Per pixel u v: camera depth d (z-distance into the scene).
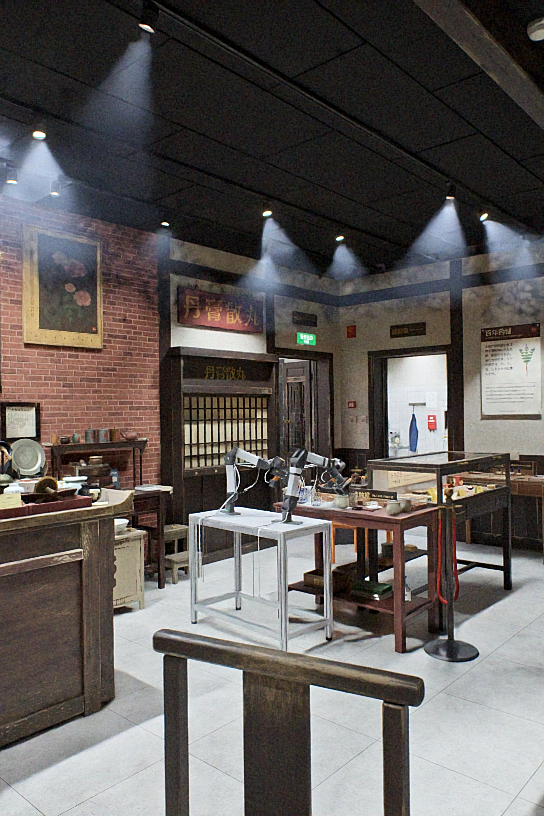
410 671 3.370
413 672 3.357
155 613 4.402
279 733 1.064
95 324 5.060
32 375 4.667
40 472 4.299
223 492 6.077
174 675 1.153
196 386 5.706
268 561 5.875
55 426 4.800
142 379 5.423
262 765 1.080
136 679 3.318
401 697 0.949
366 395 7.410
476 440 6.500
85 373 5.005
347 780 2.387
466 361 6.568
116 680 3.309
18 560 2.702
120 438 5.247
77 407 4.945
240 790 2.334
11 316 4.550
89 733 2.765
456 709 2.938
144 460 5.430
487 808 2.209
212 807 2.236
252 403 6.437
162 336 5.590
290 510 3.792
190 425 5.782
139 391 5.397
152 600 4.707
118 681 3.296
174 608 4.508
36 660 2.758
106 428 5.145
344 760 2.524
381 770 2.450
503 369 6.276
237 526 3.830
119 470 5.233
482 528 6.463
